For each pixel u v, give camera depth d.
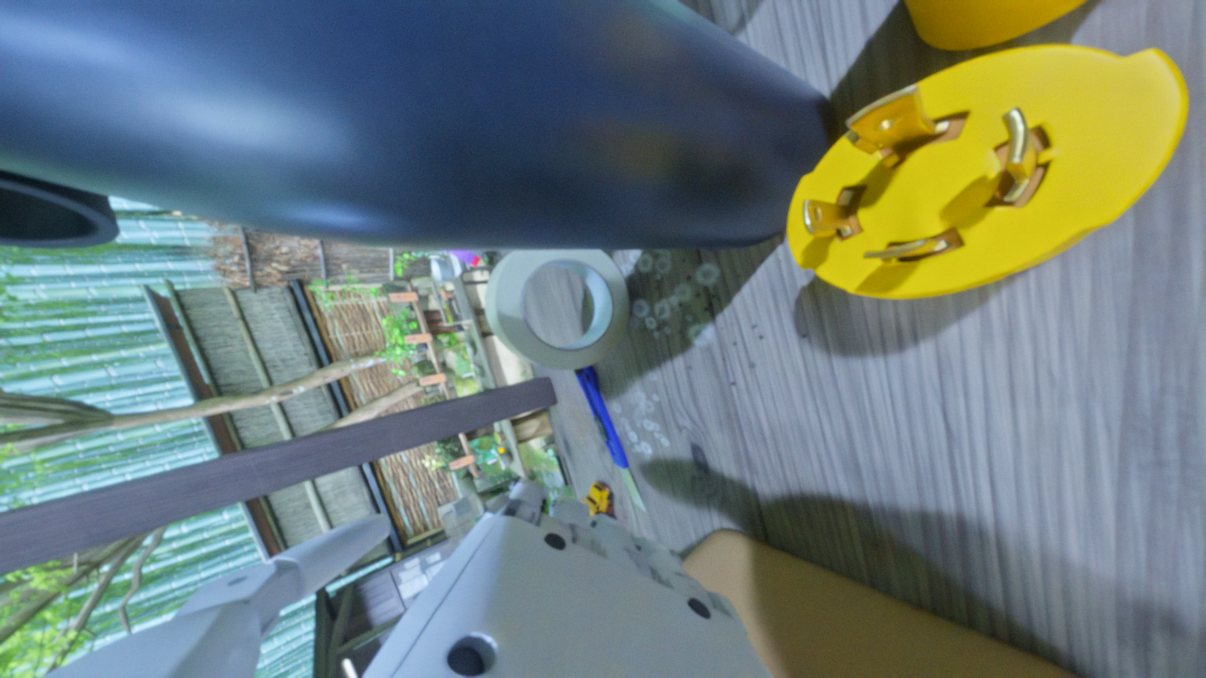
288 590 0.072
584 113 0.066
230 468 0.276
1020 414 0.112
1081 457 0.104
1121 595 0.105
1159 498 0.095
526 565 0.060
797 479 0.188
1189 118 0.077
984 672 0.122
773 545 0.218
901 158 0.068
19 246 0.076
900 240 0.070
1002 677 0.120
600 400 0.346
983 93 0.056
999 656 0.126
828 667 0.138
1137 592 0.103
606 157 0.075
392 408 4.250
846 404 0.155
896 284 0.073
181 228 4.942
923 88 0.061
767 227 0.141
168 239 4.736
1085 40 0.084
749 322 0.184
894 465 0.147
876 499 0.157
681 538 0.305
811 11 0.124
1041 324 0.102
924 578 0.150
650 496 0.329
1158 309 0.086
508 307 0.205
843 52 0.121
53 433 2.550
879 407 0.145
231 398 3.212
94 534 0.237
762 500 0.214
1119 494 0.100
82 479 4.411
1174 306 0.085
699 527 0.278
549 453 2.691
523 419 2.466
